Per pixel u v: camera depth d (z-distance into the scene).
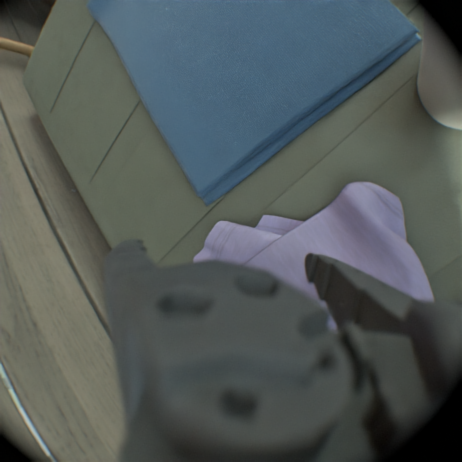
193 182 0.242
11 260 0.291
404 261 0.149
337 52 0.168
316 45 0.176
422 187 0.157
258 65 0.199
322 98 0.176
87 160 0.328
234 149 0.216
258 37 0.196
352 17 0.160
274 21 0.188
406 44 0.148
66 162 0.357
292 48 0.184
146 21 0.251
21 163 0.389
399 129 0.160
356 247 0.169
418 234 0.161
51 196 0.391
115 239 0.318
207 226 0.247
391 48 0.150
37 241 0.330
